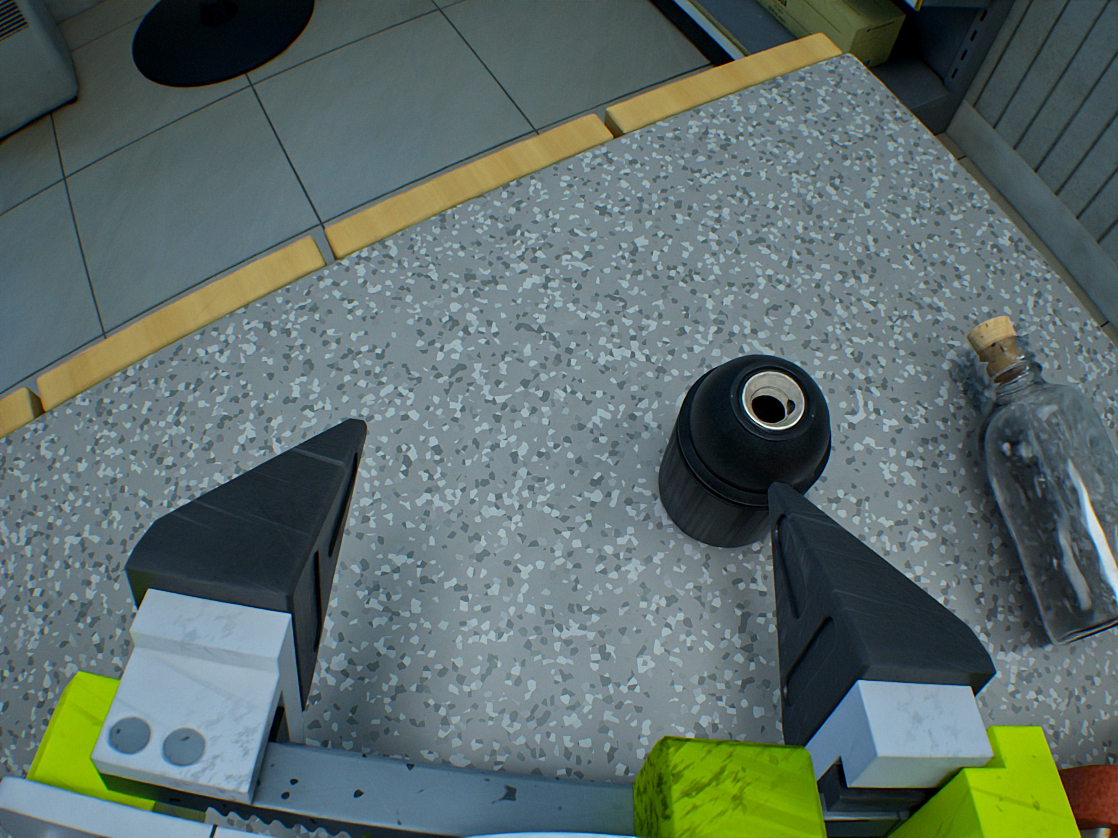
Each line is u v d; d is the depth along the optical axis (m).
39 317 1.357
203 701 0.103
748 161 0.287
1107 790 0.163
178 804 0.099
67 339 1.338
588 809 0.106
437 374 0.252
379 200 1.453
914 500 0.237
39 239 1.429
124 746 0.095
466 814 0.102
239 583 0.110
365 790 0.102
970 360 0.257
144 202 1.459
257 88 1.577
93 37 1.673
